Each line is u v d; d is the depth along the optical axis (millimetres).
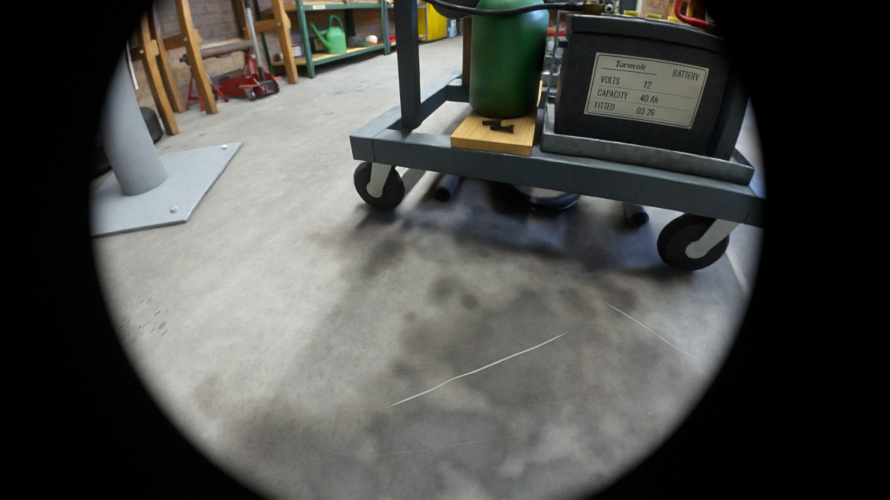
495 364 378
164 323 423
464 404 337
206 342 403
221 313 448
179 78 1599
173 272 523
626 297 453
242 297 477
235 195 759
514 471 273
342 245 584
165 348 387
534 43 462
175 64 1553
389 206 655
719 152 374
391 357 391
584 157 427
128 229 624
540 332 413
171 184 802
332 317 446
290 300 473
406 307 459
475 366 377
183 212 676
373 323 436
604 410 316
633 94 397
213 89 1735
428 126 1153
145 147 745
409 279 506
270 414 324
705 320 399
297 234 617
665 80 371
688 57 344
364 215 667
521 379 359
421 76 2012
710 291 444
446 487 264
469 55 791
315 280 509
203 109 1559
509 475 270
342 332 424
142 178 751
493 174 467
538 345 396
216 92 1659
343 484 266
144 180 757
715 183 357
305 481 265
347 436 308
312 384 359
